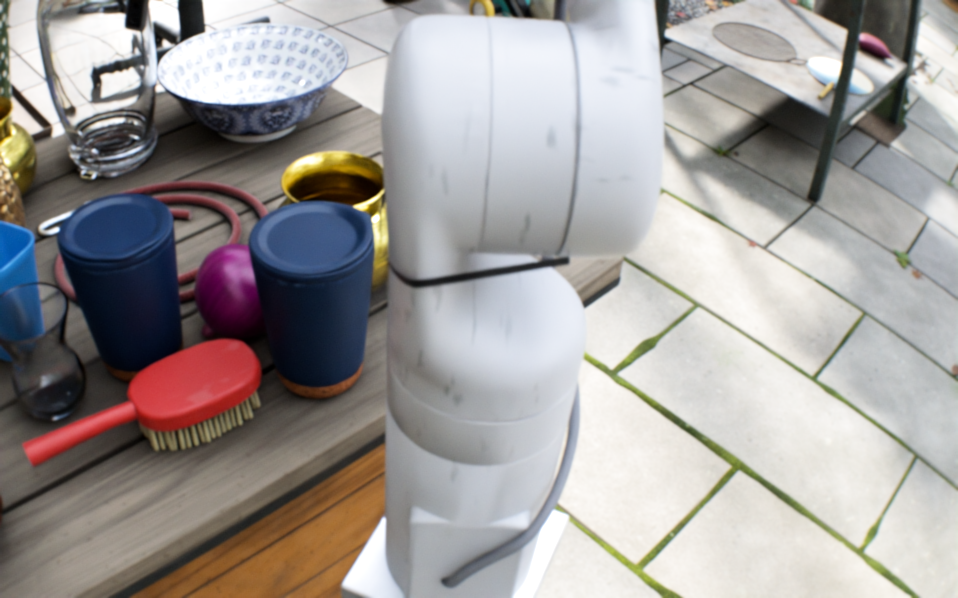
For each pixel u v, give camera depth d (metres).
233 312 0.639
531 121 0.286
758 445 1.387
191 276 0.734
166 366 0.601
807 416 1.434
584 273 0.750
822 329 1.621
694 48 2.149
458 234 0.310
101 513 0.545
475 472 0.389
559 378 0.364
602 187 0.291
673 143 2.203
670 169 2.098
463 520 0.413
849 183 2.077
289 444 0.599
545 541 0.513
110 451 0.590
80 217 0.597
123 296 0.575
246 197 0.828
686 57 2.665
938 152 2.268
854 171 2.129
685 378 1.523
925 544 1.155
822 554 1.190
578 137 0.287
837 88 1.803
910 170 2.159
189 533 0.538
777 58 2.141
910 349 1.561
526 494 0.410
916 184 2.098
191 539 0.543
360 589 0.487
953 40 3.267
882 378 1.499
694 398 1.483
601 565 1.216
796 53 2.174
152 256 0.570
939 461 1.305
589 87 0.287
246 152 0.916
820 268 1.782
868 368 1.524
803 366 1.538
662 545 1.237
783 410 1.449
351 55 2.599
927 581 1.083
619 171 0.289
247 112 0.848
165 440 0.591
